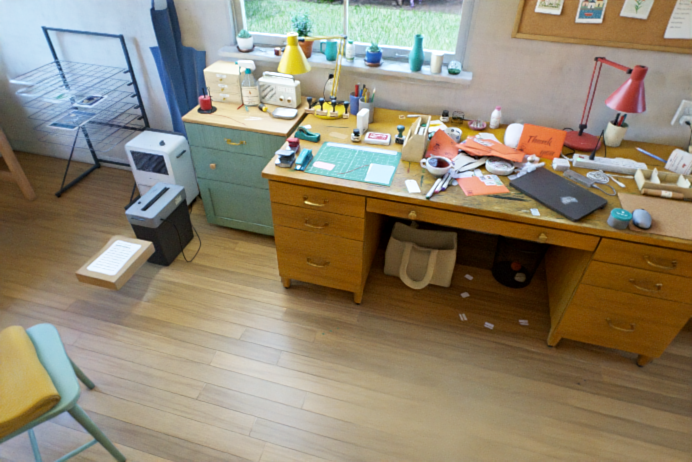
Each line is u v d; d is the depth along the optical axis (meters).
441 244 2.380
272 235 2.732
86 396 1.897
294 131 2.293
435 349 2.110
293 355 2.072
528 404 1.900
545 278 2.489
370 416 1.847
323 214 1.962
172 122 2.751
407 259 2.299
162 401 1.885
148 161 2.857
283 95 2.370
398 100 2.413
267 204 2.515
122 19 2.562
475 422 1.834
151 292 2.362
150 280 2.430
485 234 2.781
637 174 1.883
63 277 2.437
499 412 1.870
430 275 2.277
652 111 2.108
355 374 1.999
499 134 2.201
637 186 1.856
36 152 3.449
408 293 2.385
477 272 2.517
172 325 2.196
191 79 2.661
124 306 2.285
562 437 1.791
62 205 2.947
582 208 1.701
